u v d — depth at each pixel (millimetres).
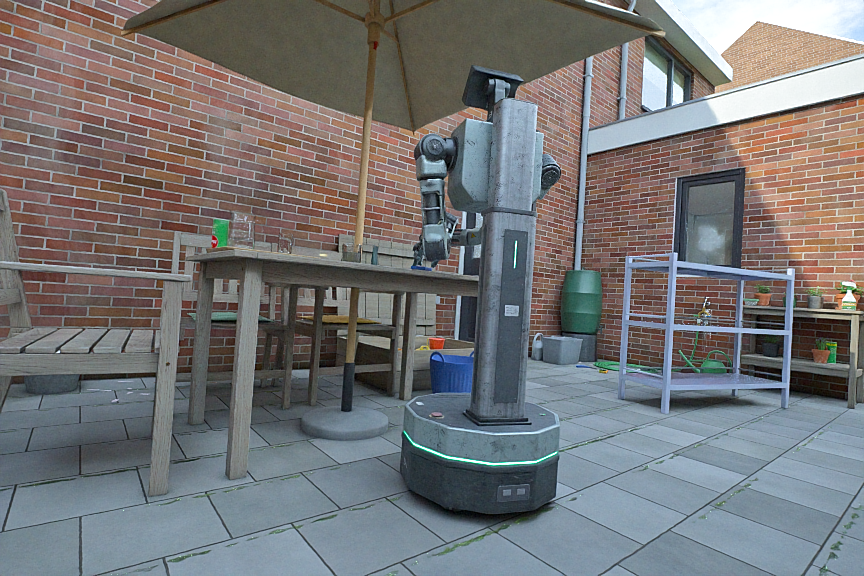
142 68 2699
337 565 1011
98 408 2050
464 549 1112
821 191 3851
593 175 5626
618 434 2218
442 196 1493
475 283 2099
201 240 2522
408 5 2353
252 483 1398
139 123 2697
